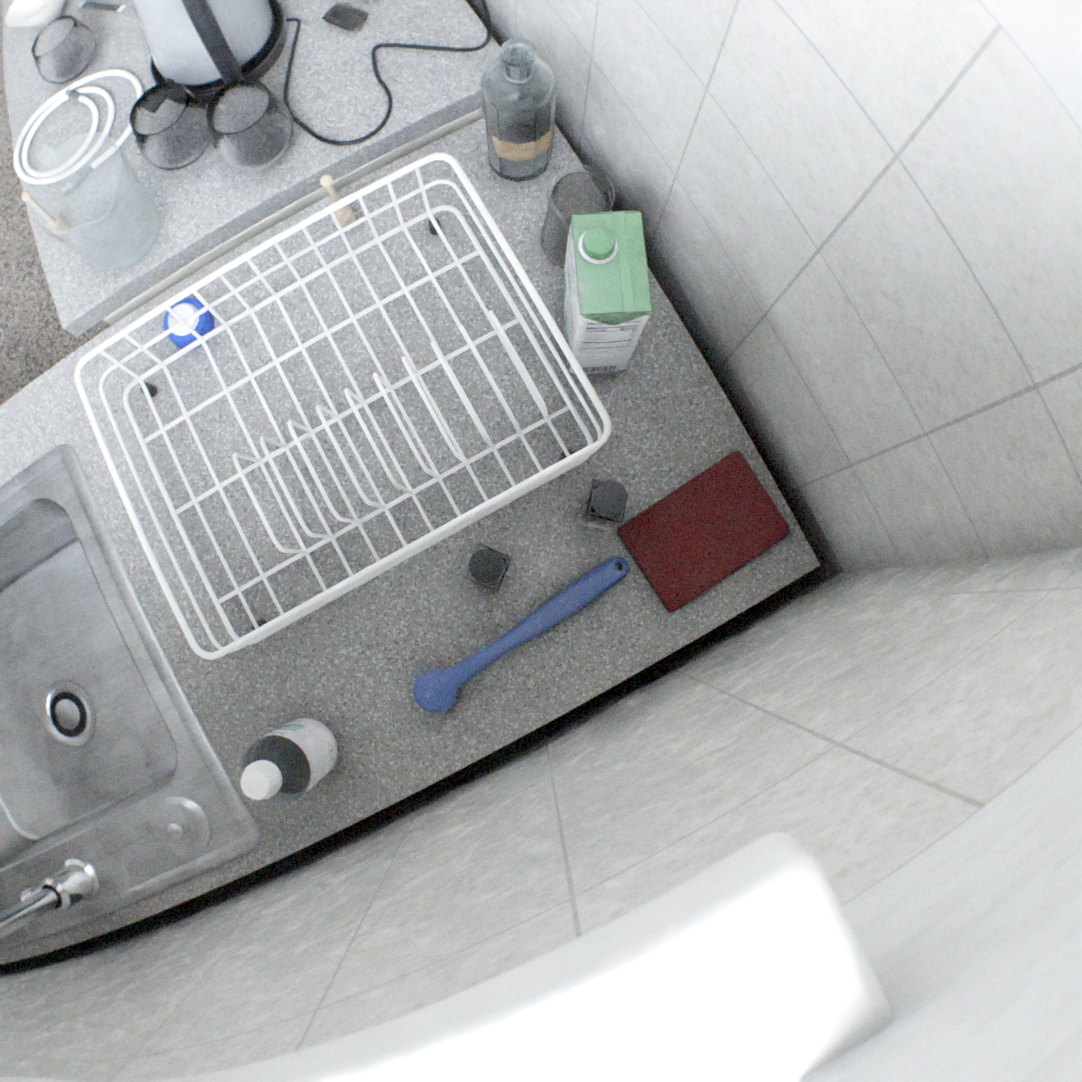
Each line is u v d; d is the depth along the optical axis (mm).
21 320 1799
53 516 925
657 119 701
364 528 860
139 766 1003
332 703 845
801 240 593
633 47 655
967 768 288
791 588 957
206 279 754
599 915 355
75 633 1016
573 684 848
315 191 933
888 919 224
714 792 439
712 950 171
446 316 879
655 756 580
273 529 859
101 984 627
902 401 577
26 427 867
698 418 872
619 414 871
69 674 1012
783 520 854
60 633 1016
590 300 684
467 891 490
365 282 882
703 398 873
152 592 853
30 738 1003
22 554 962
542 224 888
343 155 895
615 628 853
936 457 569
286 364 874
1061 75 263
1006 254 385
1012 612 420
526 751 870
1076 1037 104
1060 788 226
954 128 366
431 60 906
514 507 863
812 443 775
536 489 864
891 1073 147
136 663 844
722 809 407
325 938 525
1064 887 174
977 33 300
